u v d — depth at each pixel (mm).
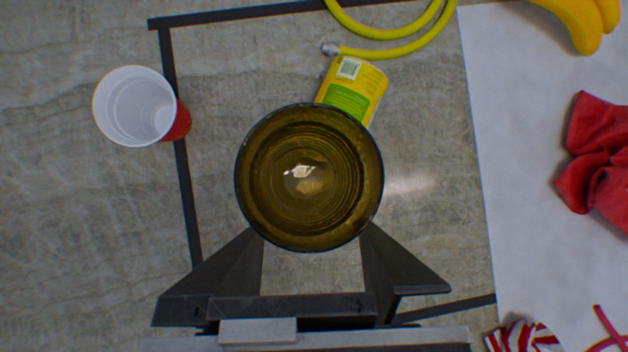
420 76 455
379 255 136
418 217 459
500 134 468
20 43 404
